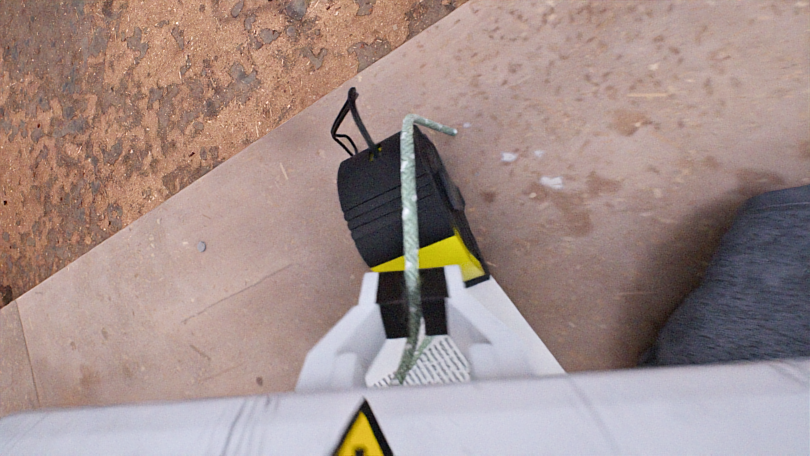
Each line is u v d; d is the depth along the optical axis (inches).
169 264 10.69
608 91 6.70
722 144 6.08
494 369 2.59
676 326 5.38
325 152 8.85
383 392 2.28
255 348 9.50
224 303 9.91
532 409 2.01
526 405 2.04
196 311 10.27
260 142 9.57
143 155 56.73
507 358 2.67
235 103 50.22
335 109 8.77
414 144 4.86
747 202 5.36
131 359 11.20
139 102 57.30
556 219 6.97
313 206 8.94
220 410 2.30
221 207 10.01
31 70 68.28
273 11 48.18
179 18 54.46
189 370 10.32
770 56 5.88
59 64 65.13
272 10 48.24
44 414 2.47
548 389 2.14
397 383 4.41
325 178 8.84
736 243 5.09
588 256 6.76
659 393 2.01
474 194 7.54
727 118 6.06
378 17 42.64
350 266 8.55
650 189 6.42
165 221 10.79
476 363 2.66
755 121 5.93
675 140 6.32
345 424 2.08
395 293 3.64
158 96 55.77
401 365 4.35
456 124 7.70
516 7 7.31
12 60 70.69
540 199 7.08
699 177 6.18
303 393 2.37
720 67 6.11
